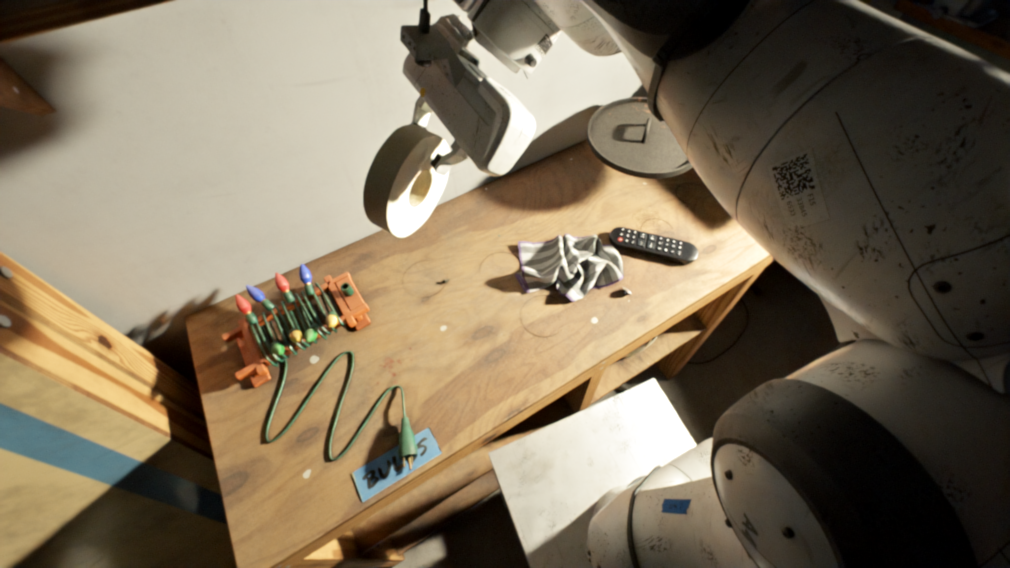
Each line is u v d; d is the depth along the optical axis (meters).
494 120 0.442
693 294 0.880
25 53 0.492
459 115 0.469
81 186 0.614
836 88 0.175
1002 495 0.150
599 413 0.871
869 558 0.149
